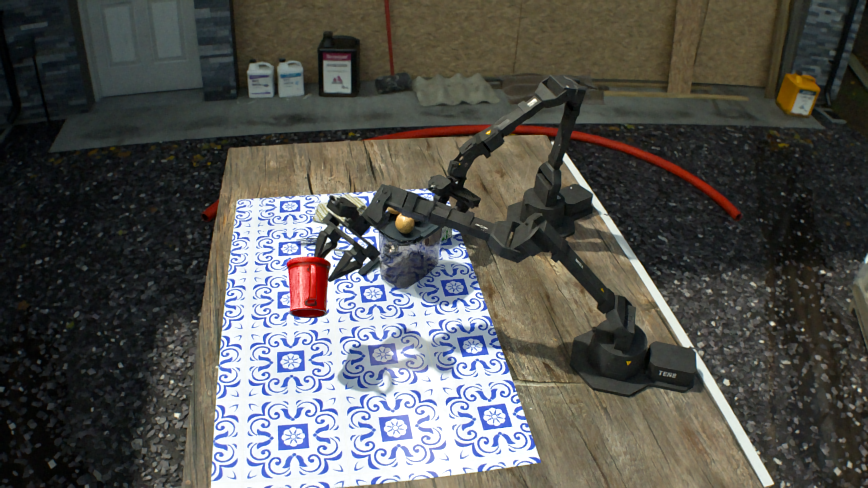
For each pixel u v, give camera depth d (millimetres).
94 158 3805
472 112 4537
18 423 2151
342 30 4568
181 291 2856
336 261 1667
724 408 1322
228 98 4499
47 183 3557
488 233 1294
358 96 4623
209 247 3139
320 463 1170
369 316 1508
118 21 4190
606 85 5097
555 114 4615
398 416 1276
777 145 4557
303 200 1889
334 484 1135
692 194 3841
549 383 1369
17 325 2577
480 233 1300
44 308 2685
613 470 1187
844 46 4991
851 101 5372
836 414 2419
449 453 1209
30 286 2794
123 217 3307
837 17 4907
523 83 4920
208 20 4106
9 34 3786
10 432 2110
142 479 2044
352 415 1270
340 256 1685
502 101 4705
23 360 2415
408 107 4530
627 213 3609
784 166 4289
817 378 2596
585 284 1299
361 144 2190
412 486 1144
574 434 1258
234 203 1861
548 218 1789
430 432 1248
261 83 4465
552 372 1395
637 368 1373
